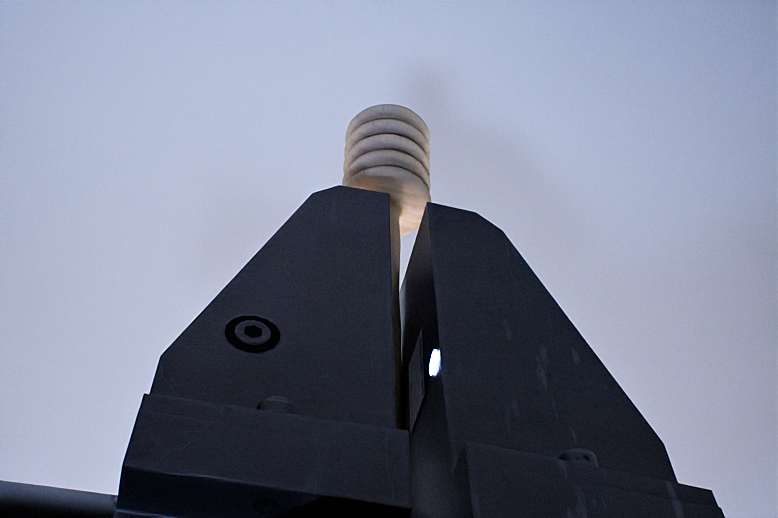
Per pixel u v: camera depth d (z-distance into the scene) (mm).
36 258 341
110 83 367
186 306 349
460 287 169
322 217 177
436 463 141
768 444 390
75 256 345
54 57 364
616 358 385
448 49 407
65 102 360
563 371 156
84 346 336
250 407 133
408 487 119
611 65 425
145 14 378
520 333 162
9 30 363
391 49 401
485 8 418
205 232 359
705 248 409
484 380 149
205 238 358
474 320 162
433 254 175
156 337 343
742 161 426
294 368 142
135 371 338
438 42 407
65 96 361
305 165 376
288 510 116
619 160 412
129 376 337
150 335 343
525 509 120
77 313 339
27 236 343
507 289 172
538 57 417
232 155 370
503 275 175
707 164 422
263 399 128
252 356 142
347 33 398
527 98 410
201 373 137
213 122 372
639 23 435
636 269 398
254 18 389
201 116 372
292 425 123
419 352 168
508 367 154
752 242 416
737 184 422
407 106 395
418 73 400
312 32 394
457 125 398
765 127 435
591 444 144
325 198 183
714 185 419
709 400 389
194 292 351
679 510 127
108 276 345
